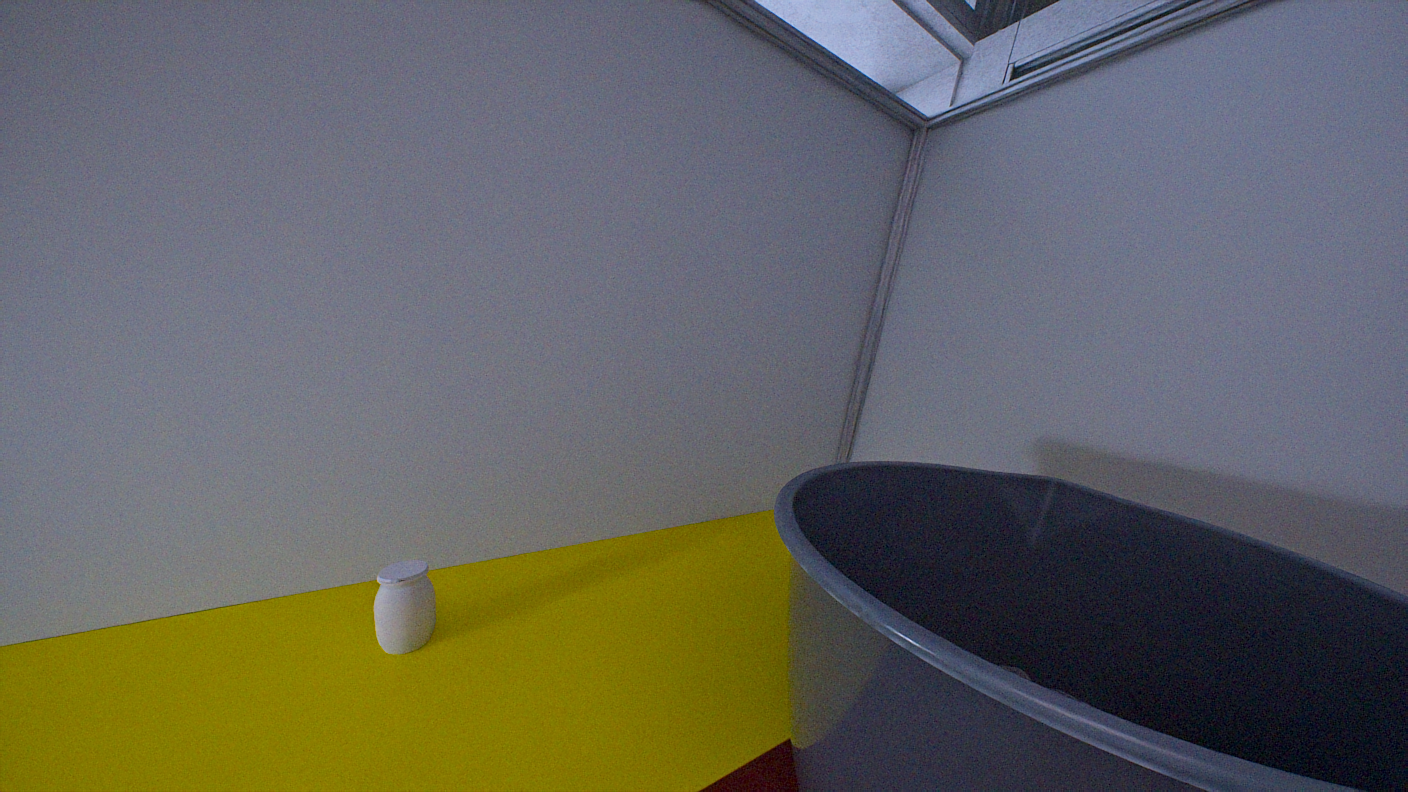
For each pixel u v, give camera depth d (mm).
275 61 334
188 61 313
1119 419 517
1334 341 391
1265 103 421
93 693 317
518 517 550
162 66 307
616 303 533
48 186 298
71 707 305
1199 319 461
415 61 375
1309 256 401
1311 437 403
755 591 532
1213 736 250
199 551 397
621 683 371
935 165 702
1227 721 247
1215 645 264
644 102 481
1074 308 552
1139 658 299
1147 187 492
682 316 587
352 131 367
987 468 644
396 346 429
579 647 409
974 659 131
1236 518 442
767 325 670
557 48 425
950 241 684
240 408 382
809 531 318
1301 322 406
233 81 326
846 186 670
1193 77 460
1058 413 568
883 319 785
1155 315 489
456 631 415
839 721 195
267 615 413
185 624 392
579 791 281
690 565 579
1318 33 395
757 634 452
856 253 725
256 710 316
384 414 441
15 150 287
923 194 720
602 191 486
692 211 550
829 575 173
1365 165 376
